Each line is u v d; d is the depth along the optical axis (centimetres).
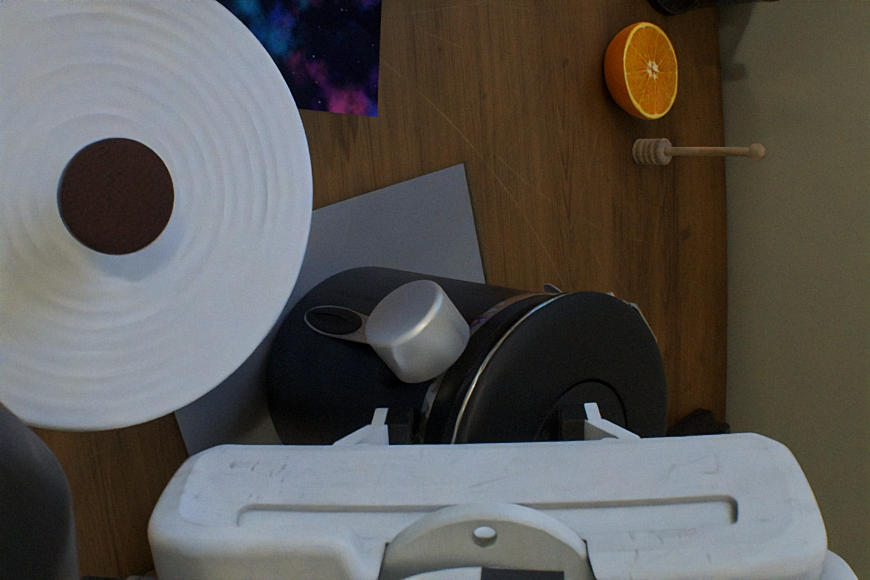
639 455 23.3
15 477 5.9
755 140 64.8
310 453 24.6
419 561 19.0
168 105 21.1
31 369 19.6
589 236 56.1
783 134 62.5
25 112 18.8
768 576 17.5
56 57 19.1
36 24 18.7
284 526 19.0
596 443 24.3
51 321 19.8
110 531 36.4
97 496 35.9
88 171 18.1
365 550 19.1
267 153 23.1
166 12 20.8
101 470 35.9
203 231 22.1
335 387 34.7
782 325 66.0
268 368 40.0
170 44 20.9
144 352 21.5
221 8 21.8
